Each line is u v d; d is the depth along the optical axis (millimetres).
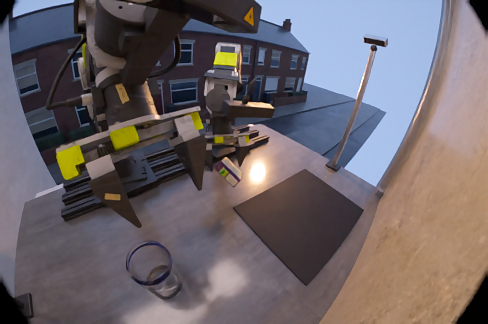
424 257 112
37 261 209
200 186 196
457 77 178
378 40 417
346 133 640
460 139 136
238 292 296
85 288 221
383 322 95
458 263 57
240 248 387
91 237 328
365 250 347
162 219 427
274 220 464
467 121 124
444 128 210
